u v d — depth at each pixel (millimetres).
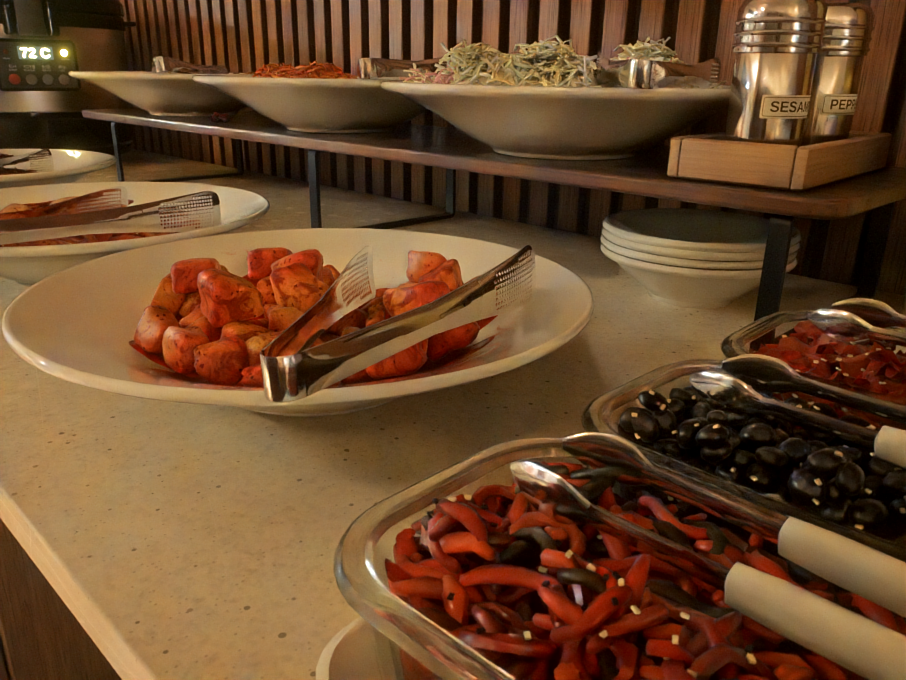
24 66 1208
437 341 405
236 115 1088
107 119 1103
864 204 449
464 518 191
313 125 797
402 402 416
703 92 503
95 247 521
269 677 227
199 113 1047
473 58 588
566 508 205
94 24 1276
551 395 428
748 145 463
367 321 457
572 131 551
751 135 482
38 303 399
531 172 569
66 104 1267
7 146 1248
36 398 414
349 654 216
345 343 293
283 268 414
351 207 999
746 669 152
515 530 208
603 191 827
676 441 267
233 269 524
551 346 343
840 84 520
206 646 239
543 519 212
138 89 981
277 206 998
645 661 162
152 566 277
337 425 388
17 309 382
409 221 890
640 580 171
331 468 346
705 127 744
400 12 984
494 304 396
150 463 348
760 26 461
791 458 255
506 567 192
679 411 295
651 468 220
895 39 600
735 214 655
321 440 372
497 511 231
